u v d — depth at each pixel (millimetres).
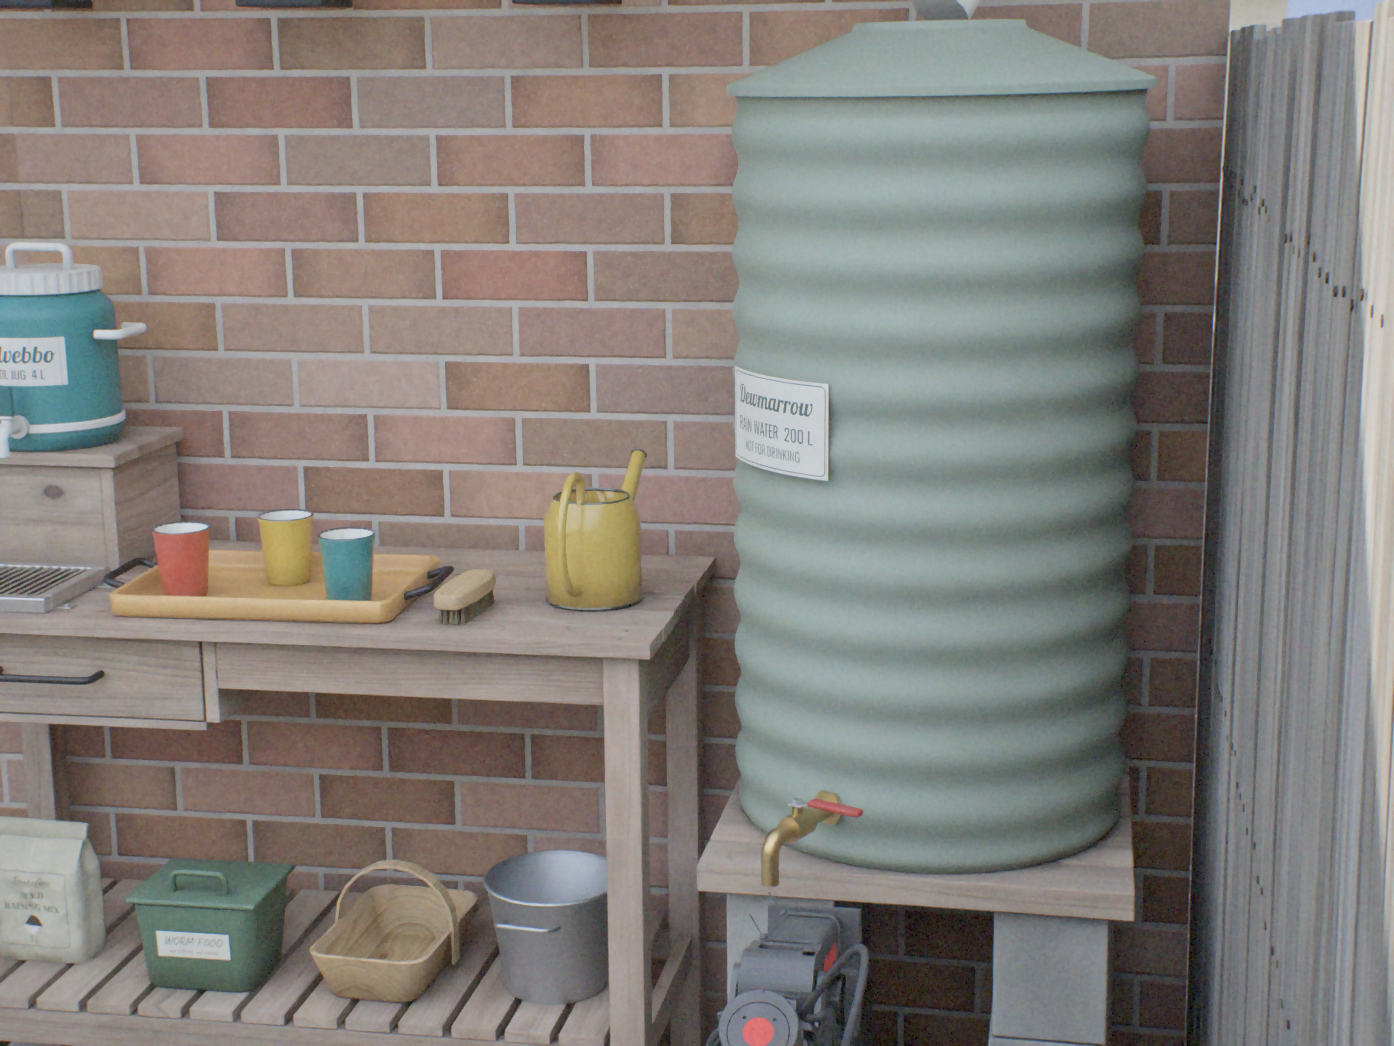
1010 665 2588
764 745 2746
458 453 3278
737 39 3055
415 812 3427
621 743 2798
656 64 3086
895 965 3321
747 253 2631
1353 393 1451
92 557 3151
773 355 2614
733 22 3051
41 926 3182
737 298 2708
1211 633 2841
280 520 3004
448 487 3293
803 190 2519
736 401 2706
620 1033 2891
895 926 3306
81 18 3243
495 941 3233
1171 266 3005
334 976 3029
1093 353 2560
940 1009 3322
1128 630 3131
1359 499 1378
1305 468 1721
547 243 3176
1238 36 2825
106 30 3239
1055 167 2471
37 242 3150
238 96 3221
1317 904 1571
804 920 1897
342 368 3284
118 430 3199
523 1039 2939
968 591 2550
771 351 2617
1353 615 1391
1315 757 1606
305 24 3176
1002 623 2569
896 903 2640
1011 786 2623
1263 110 2316
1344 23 1588
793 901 2686
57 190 3312
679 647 3113
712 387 3175
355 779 3435
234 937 3046
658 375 3187
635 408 3206
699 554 3236
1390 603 1227
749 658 2747
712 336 3158
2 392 3062
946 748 2595
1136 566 3108
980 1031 3317
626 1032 2889
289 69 3196
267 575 3047
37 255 3343
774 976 1692
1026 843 2647
